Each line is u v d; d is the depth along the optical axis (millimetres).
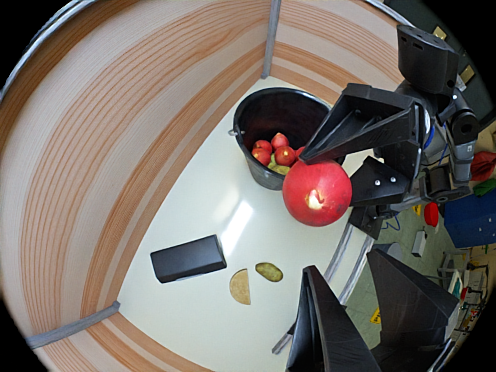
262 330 476
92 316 298
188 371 350
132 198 403
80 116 151
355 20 238
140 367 246
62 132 130
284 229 571
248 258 545
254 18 341
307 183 119
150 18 128
